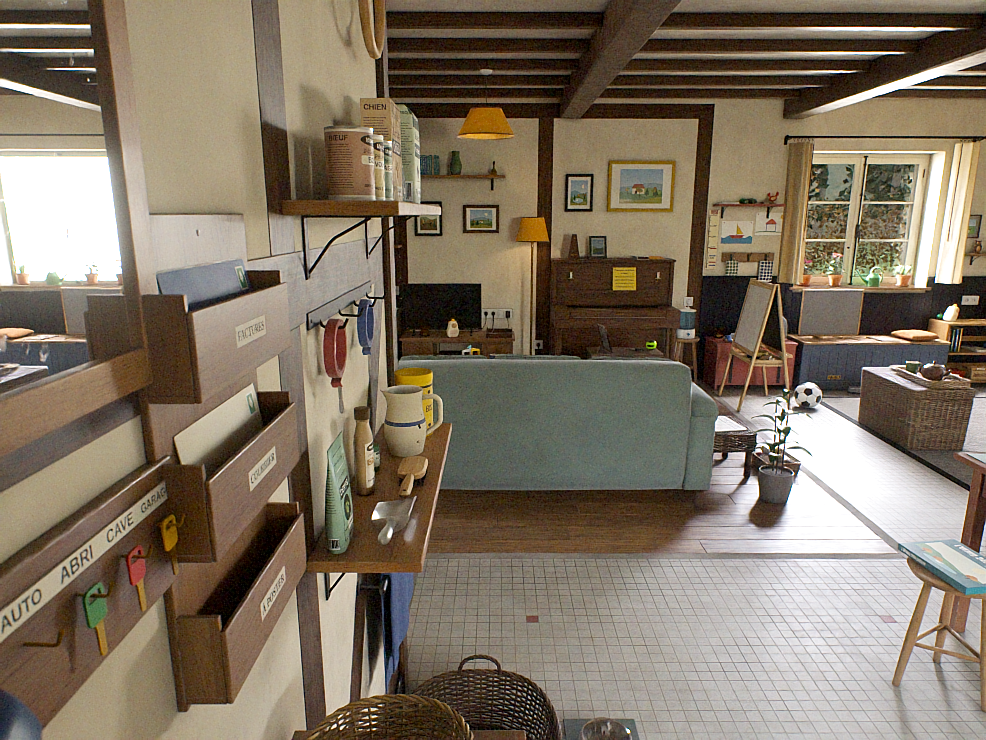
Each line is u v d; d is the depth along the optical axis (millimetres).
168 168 677
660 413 3612
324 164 1289
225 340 675
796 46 4215
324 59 1288
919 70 4212
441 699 2164
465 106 6202
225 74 819
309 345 1188
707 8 3583
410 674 2428
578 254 6298
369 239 1740
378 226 1879
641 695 2324
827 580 3059
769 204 6242
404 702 999
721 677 2416
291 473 1081
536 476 3696
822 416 5555
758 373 6350
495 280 6578
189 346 609
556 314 6048
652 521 3644
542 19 3659
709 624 2729
